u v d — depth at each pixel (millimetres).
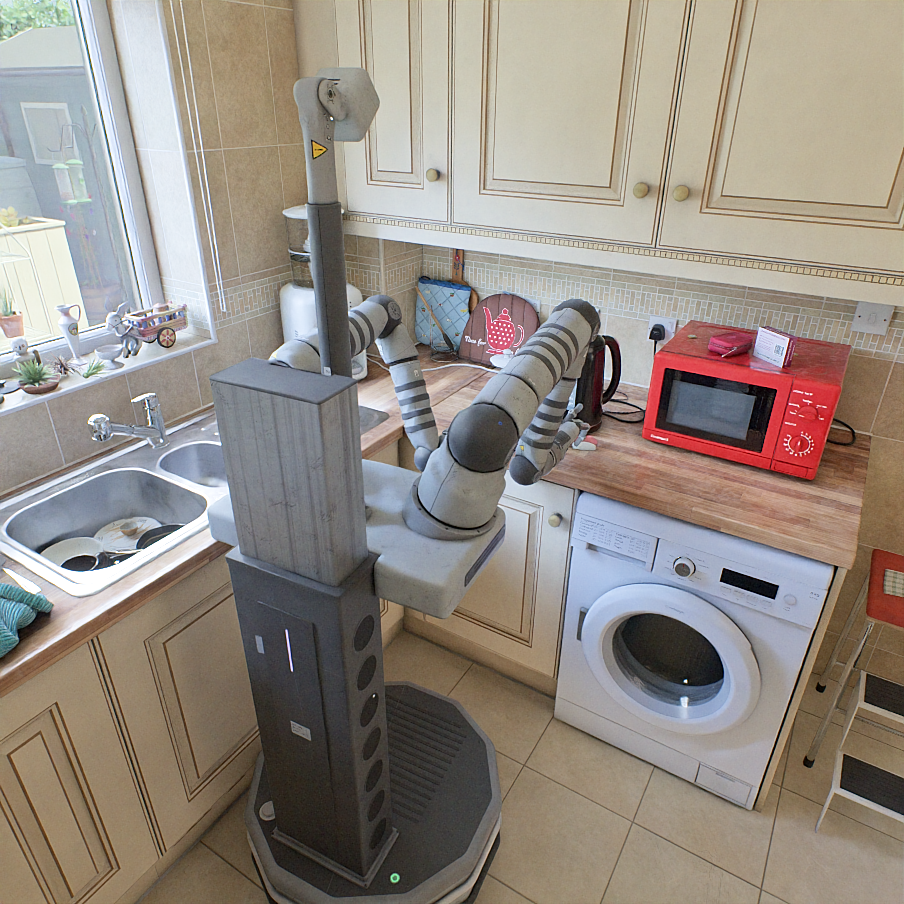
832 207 1425
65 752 1285
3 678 1101
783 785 1937
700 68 1446
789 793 1914
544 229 1776
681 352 1749
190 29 1711
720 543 1565
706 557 1590
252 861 1732
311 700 1224
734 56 1412
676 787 1928
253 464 1048
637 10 1474
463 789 1631
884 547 2028
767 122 1421
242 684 1677
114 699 1347
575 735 2083
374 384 2229
